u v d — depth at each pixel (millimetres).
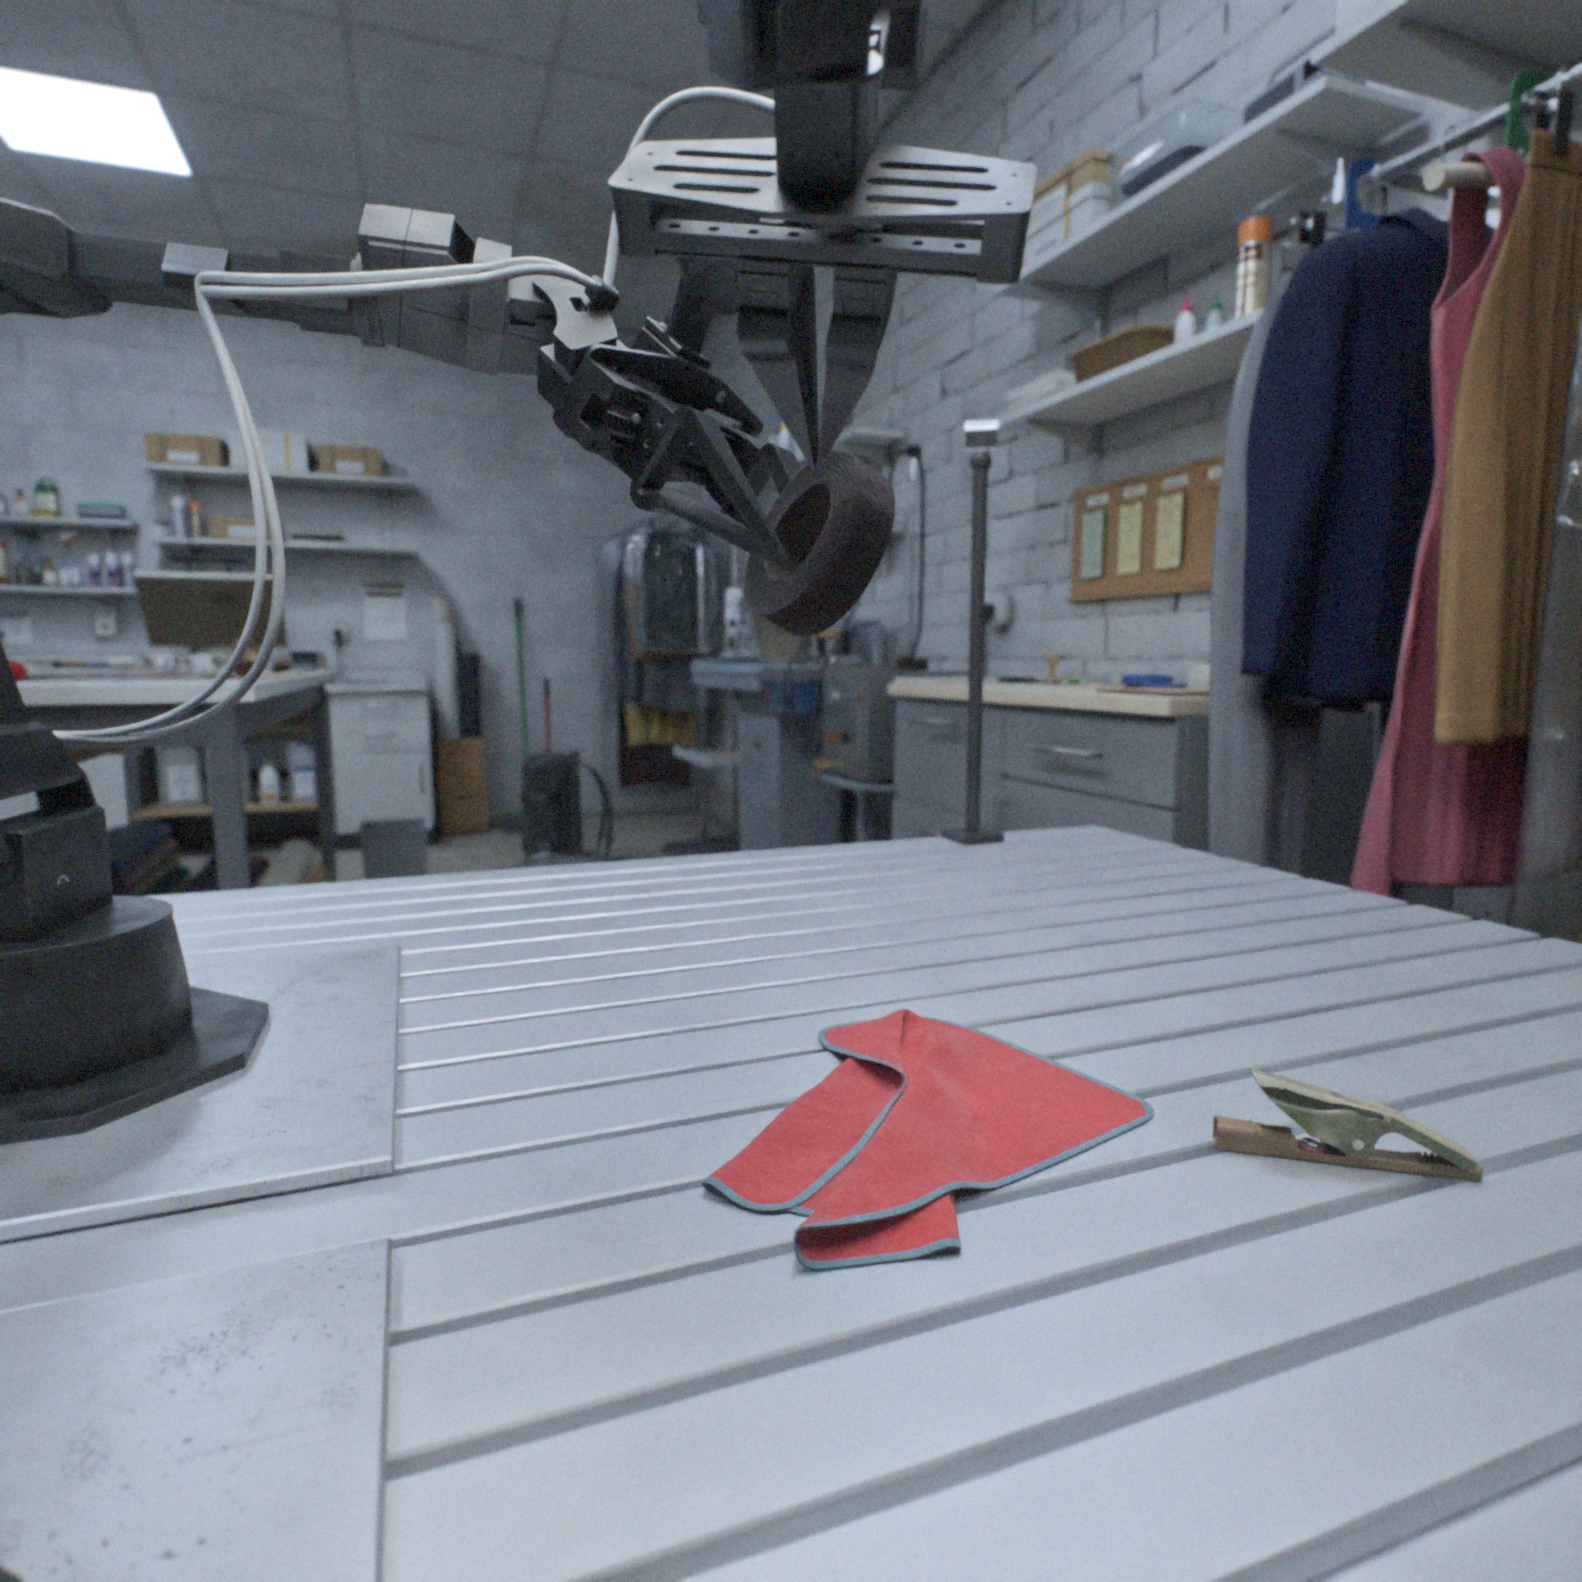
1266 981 728
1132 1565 256
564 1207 427
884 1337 350
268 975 706
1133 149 2295
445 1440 298
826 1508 277
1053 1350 336
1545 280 1073
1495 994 690
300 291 468
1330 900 957
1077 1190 436
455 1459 299
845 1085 532
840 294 361
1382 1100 525
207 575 4647
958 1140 468
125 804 4472
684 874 1075
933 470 3234
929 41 2969
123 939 523
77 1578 243
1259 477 1251
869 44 313
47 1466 277
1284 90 1726
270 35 2936
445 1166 466
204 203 4019
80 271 491
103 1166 440
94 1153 452
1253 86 1969
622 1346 338
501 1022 648
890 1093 524
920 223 361
